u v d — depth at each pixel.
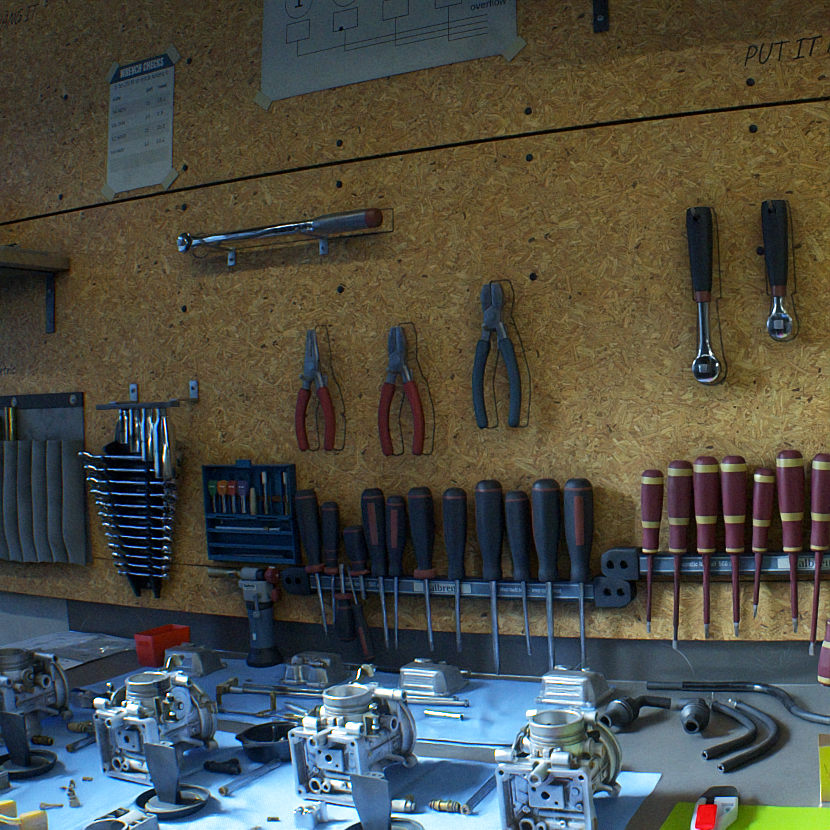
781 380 1.169
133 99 1.424
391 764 0.929
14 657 0.938
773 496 1.137
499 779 0.755
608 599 1.183
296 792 0.832
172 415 1.380
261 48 1.367
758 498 1.132
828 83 1.169
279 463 1.329
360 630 1.254
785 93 1.181
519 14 1.268
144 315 1.401
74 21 1.472
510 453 1.246
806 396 1.162
